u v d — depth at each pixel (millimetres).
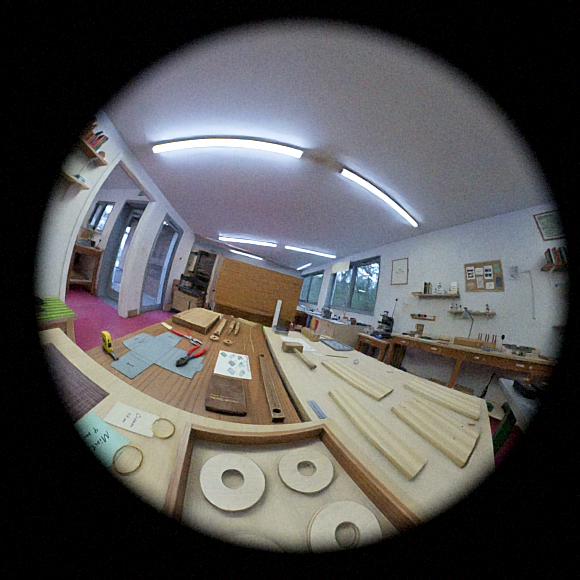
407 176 920
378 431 168
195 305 2491
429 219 1492
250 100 316
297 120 570
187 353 362
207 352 452
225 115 397
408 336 1526
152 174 654
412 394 327
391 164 858
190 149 624
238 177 1316
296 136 759
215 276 5580
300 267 7419
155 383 143
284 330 1188
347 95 270
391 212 1747
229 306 1298
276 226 2903
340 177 1302
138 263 1105
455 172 462
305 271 8163
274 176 1372
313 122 585
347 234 2962
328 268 5709
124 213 834
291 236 3443
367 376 529
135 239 943
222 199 1762
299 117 537
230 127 544
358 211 1985
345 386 459
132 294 1033
